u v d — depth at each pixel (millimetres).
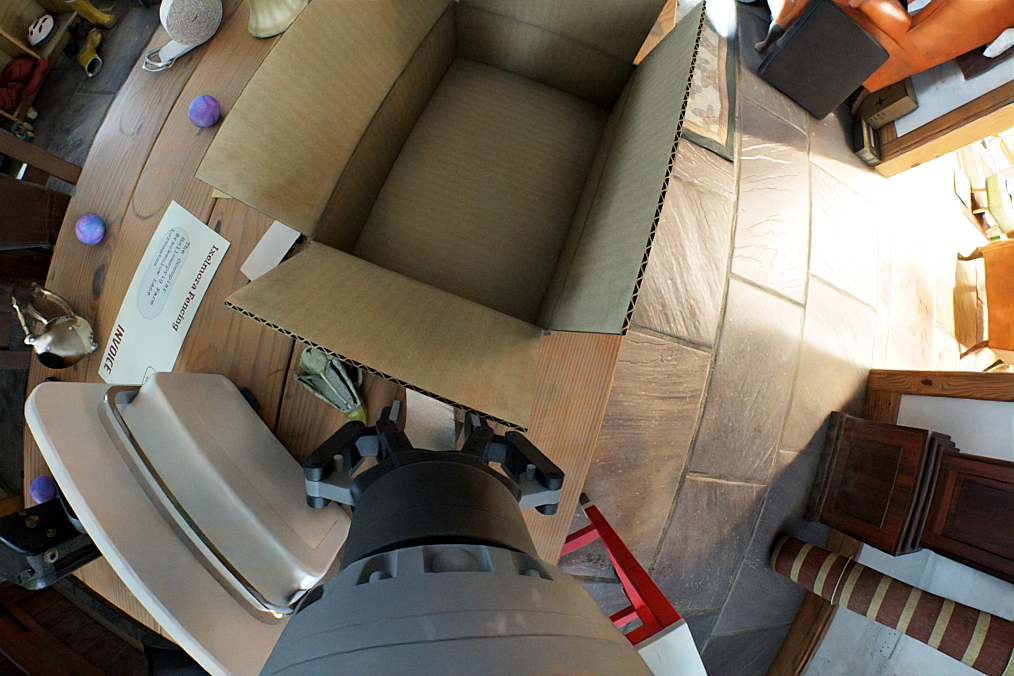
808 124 1324
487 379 177
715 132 1214
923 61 869
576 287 215
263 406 277
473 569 75
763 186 1237
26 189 264
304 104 182
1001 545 416
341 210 246
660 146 173
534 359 205
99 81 908
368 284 205
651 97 208
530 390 182
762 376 1163
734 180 1219
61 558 154
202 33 276
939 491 671
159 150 277
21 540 129
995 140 1758
